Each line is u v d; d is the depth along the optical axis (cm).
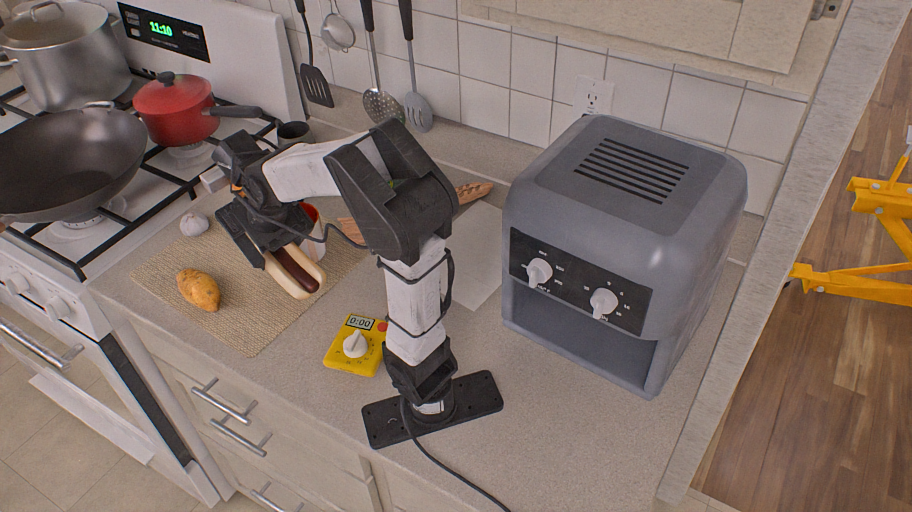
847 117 89.0
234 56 144.1
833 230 250.5
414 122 126.7
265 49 137.7
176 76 141.1
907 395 196.7
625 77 104.0
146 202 133.7
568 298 84.1
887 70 336.8
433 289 74.5
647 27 63.9
